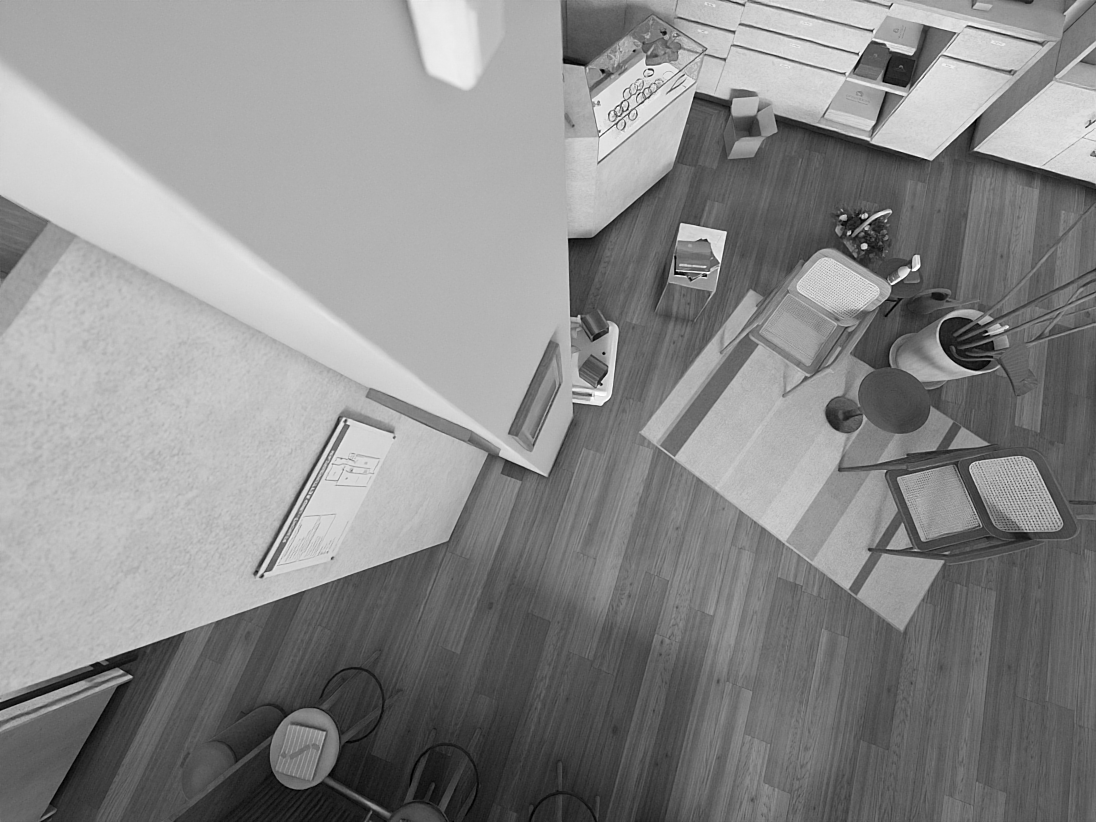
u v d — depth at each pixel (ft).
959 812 7.356
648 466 8.980
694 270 8.263
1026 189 10.141
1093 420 8.813
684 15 9.443
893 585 8.223
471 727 7.977
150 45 0.526
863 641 8.036
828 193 10.345
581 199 8.784
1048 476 6.366
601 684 8.054
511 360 2.684
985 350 8.075
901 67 9.132
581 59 11.346
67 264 1.596
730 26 9.286
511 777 7.761
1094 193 10.039
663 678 8.033
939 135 9.615
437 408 2.523
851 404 9.047
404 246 1.173
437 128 1.113
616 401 9.343
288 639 8.478
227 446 2.609
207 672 8.398
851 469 8.394
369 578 8.687
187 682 8.371
